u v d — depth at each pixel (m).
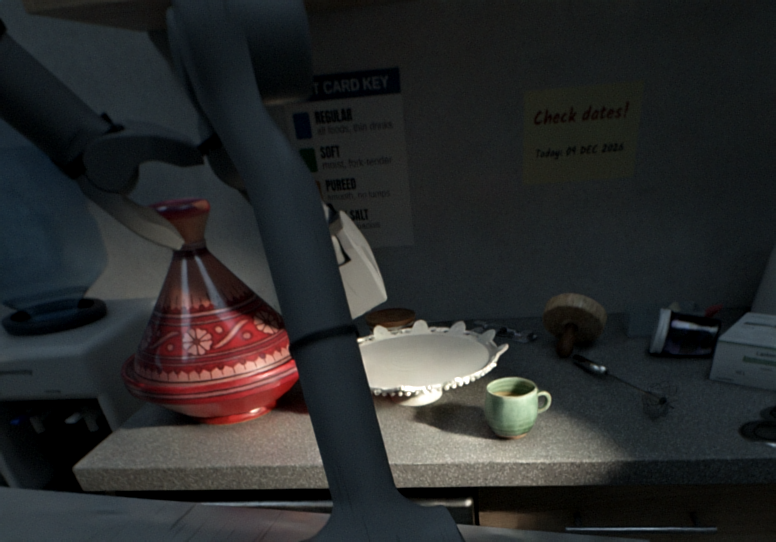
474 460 0.763
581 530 0.807
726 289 1.164
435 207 1.126
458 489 0.828
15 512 0.716
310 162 1.098
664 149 1.034
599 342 1.073
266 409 0.927
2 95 0.533
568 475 0.759
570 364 1.000
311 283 0.368
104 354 1.044
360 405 0.384
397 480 0.790
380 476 0.391
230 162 0.575
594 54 0.965
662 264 1.147
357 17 0.966
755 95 0.977
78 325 1.090
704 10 0.920
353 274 0.720
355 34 0.980
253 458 0.815
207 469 0.810
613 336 1.092
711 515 0.821
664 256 1.138
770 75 0.959
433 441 0.814
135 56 1.028
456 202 1.117
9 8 1.004
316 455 0.808
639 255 1.142
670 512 0.825
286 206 0.361
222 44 0.339
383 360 0.917
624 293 1.187
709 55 0.952
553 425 0.825
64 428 1.243
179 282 0.810
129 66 1.038
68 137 0.571
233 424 0.910
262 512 0.673
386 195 1.119
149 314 1.181
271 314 0.875
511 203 1.109
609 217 1.107
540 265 1.171
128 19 0.864
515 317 1.238
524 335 1.105
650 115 1.007
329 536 0.389
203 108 0.372
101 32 1.012
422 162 1.083
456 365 0.877
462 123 1.040
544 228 1.129
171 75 1.040
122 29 1.007
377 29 0.973
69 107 0.563
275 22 0.345
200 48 0.338
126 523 0.677
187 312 0.808
